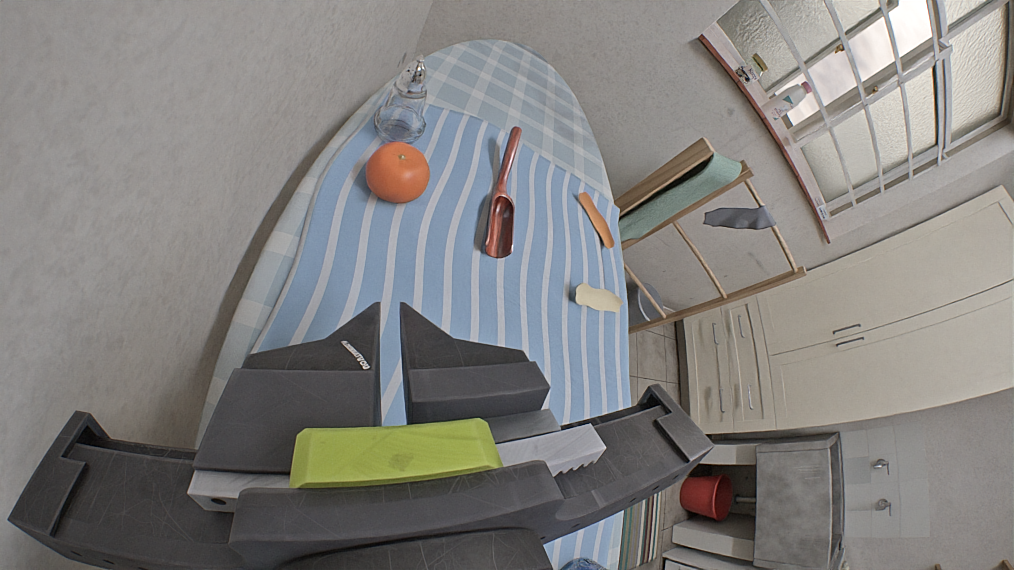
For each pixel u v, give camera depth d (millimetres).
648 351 1677
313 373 62
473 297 239
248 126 163
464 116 310
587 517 59
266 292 162
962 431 470
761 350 1289
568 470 67
